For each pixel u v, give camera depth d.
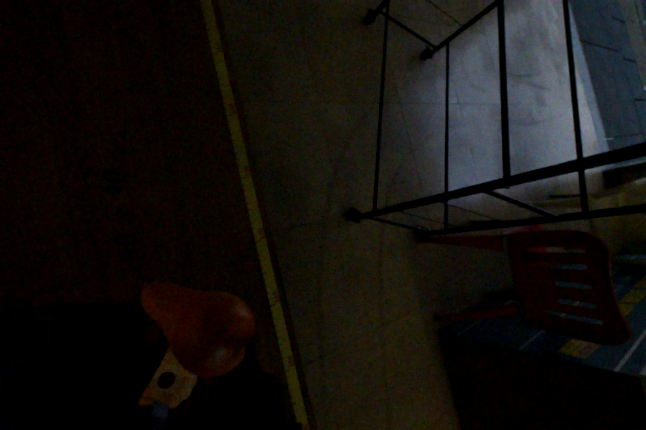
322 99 1.545
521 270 1.330
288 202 1.367
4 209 0.322
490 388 1.493
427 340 1.663
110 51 0.393
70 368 0.106
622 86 4.040
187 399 0.380
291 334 0.459
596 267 1.051
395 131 1.774
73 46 0.374
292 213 1.369
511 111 2.479
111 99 0.386
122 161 0.382
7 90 0.337
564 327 1.214
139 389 0.125
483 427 1.572
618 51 4.199
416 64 1.959
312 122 1.494
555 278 1.194
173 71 0.429
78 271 0.345
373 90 1.733
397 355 1.547
